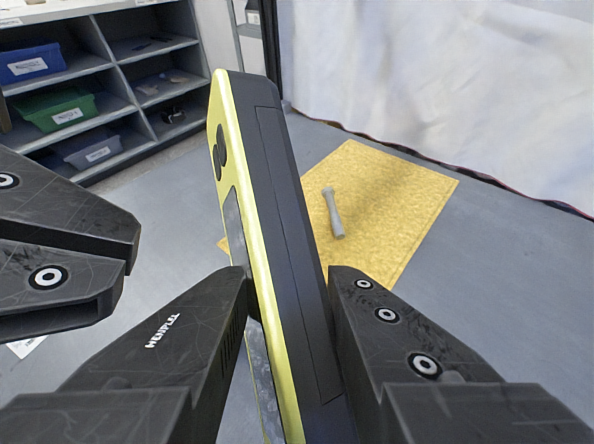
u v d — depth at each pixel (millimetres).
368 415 59
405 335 73
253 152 104
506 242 484
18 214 77
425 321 80
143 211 570
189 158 709
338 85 737
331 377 95
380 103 669
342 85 727
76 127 1600
